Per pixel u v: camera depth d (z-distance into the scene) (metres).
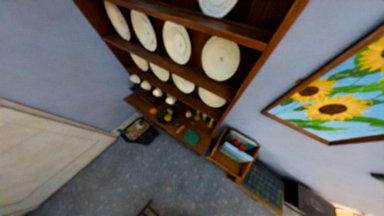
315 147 0.617
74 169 1.268
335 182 0.773
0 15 0.548
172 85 0.888
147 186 1.313
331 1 0.240
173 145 1.658
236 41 0.260
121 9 0.598
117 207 1.174
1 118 0.671
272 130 0.722
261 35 0.264
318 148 0.609
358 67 0.289
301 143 0.658
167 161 1.509
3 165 0.780
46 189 1.108
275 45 0.220
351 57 0.283
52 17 0.678
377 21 0.227
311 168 0.810
